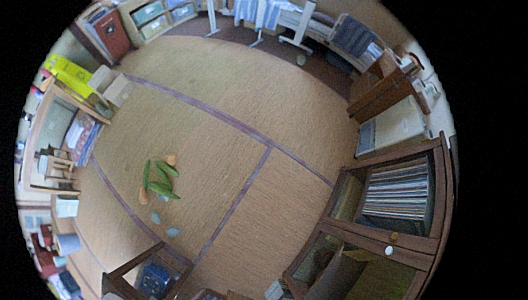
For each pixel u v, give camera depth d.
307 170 0.699
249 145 0.717
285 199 0.676
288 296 0.451
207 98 0.763
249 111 0.749
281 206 0.670
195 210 0.666
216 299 0.551
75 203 0.607
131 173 0.692
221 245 0.639
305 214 0.663
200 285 0.595
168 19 0.838
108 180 0.683
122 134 0.735
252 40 0.886
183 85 0.785
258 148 0.715
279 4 0.499
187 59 0.837
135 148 0.717
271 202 0.674
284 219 0.660
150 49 0.908
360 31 0.280
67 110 0.630
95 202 0.656
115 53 0.739
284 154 0.711
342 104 0.782
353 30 0.320
